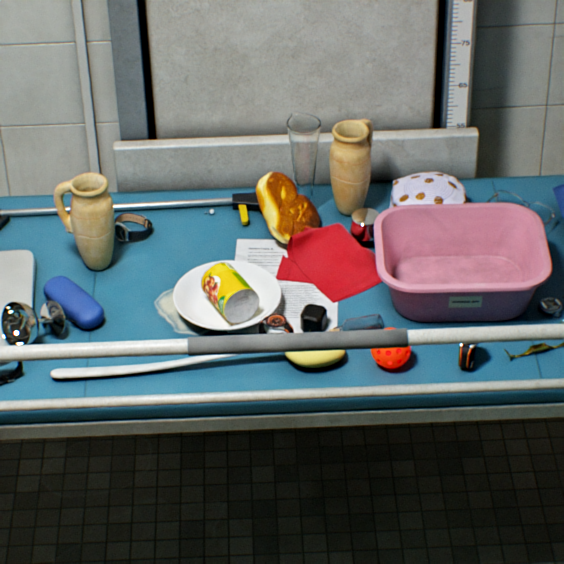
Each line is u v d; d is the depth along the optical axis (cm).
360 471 350.3
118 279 316.7
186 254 322.6
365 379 291.5
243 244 324.7
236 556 331.8
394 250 316.2
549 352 296.1
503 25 339.3
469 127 339.5
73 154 355.9
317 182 342.7
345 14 323.4
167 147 336.0
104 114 349.7
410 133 337.2
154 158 337.5
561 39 341.7
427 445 356.1
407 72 332.2
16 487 349.2
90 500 345.5
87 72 341.1
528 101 351.1
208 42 326.4
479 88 348.6
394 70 331.8
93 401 280.1
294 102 335.9
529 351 295.3
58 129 351.7
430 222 315.6
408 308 301.4
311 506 342.4
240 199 333.5
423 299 298.4
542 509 340.2
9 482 350.4
